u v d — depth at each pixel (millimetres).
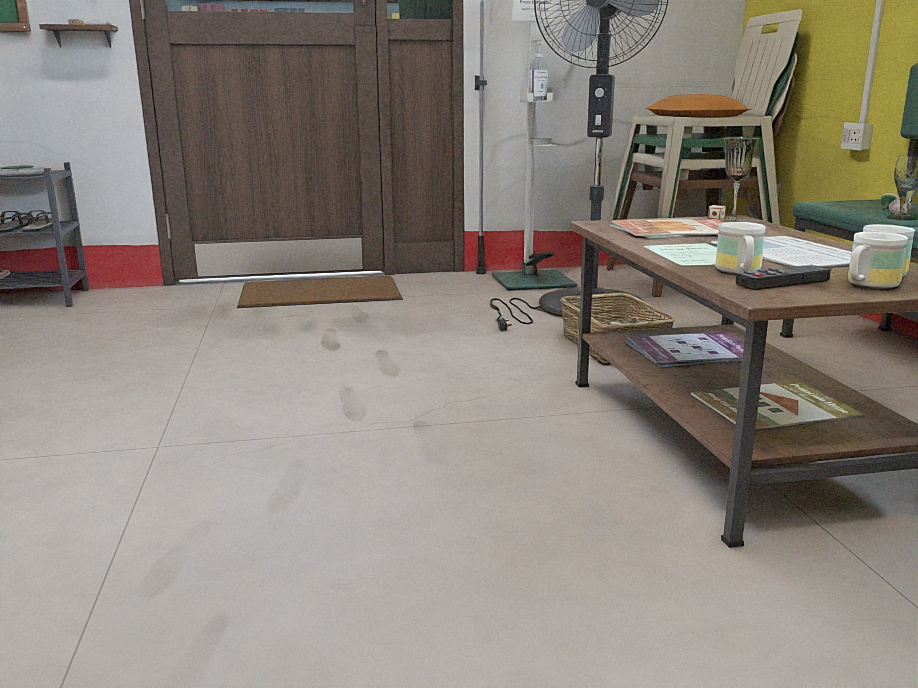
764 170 3102
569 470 1708
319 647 1169
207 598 1284
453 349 2511
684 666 1126
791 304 1273
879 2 2644
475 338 2621
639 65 3455
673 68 3486
